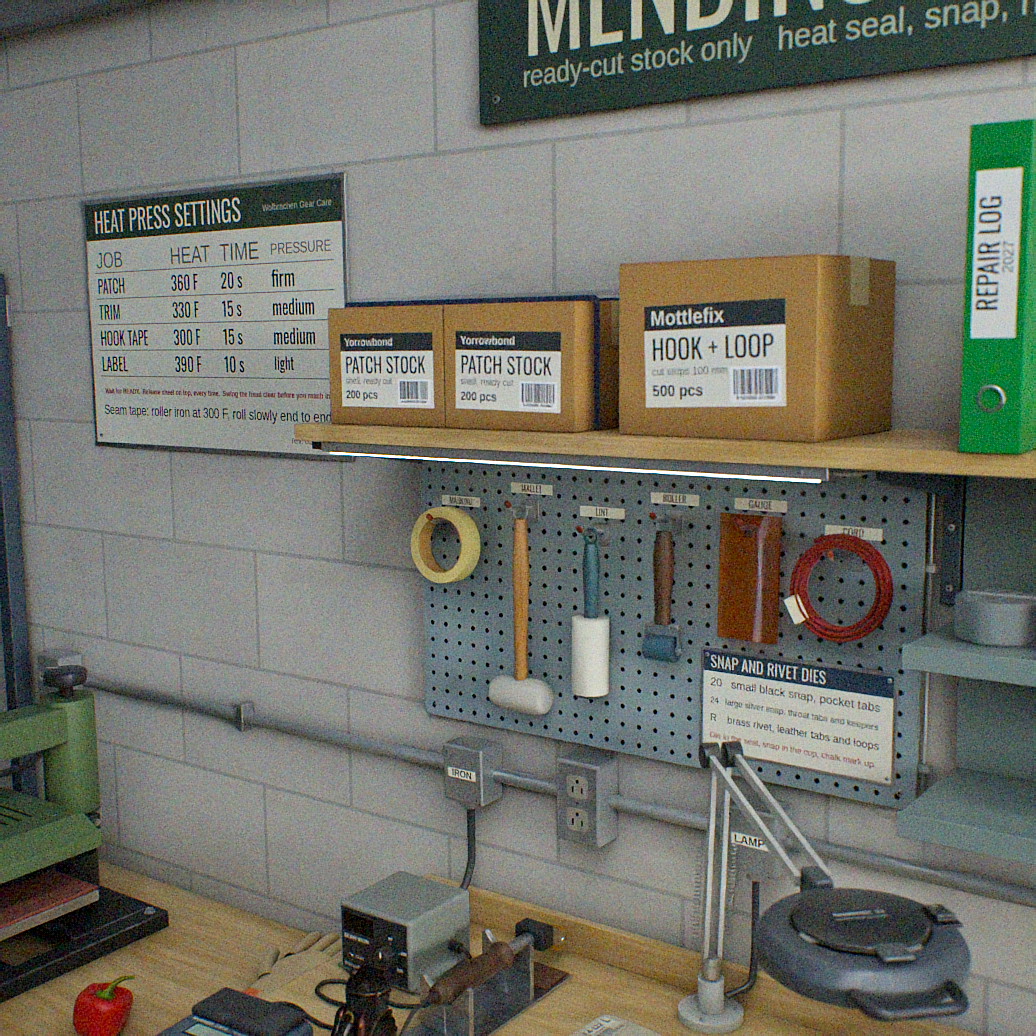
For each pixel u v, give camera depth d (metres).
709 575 1.682
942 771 1.559
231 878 2.347
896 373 1.533
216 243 2.164
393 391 1.669
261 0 2.048
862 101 1.518
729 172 1.625
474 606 1.914
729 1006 1.705
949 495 1.483
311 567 2.135
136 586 2.405
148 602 2.390
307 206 2.035
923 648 1.345
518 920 1.932
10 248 2.504
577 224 1.762
